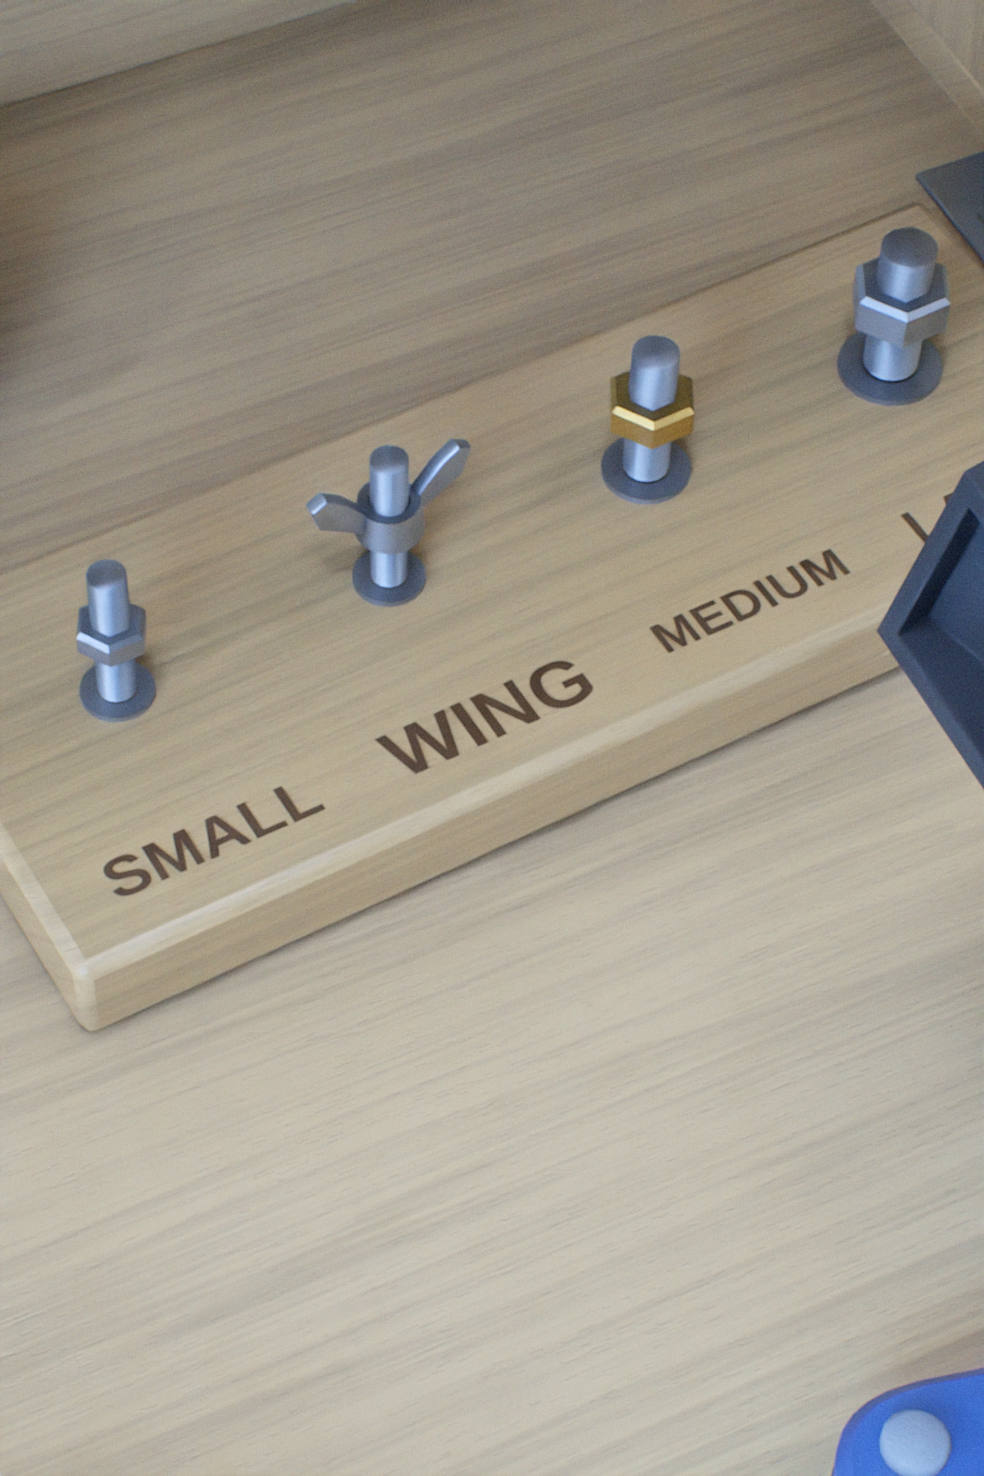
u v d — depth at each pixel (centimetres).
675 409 70.8
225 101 83.4
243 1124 65.7
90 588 66.1
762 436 73.7
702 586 71.1
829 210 81.4
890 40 85.2
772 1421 62.1
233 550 71.4
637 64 84.5
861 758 71.4
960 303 76.2
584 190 81.7
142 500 75.4
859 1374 62.8
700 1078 66.6
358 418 77.1
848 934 68.7
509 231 80.8
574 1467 61.5
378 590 70.6
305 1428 61.9
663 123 83.2
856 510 72.4
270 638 70.0
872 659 71.6
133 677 68.5
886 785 71.0
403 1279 63.7
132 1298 63.4
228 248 80.3
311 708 68.9
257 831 66.9
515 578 71.1
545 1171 65.2
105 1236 64.2
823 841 70.1
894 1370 62.8
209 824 67.0
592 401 74.2
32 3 81.0
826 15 85.7
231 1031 67.0
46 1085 66.2
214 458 76.2
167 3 82.8
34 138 82.4
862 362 74.9
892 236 72.2
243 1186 64.9
